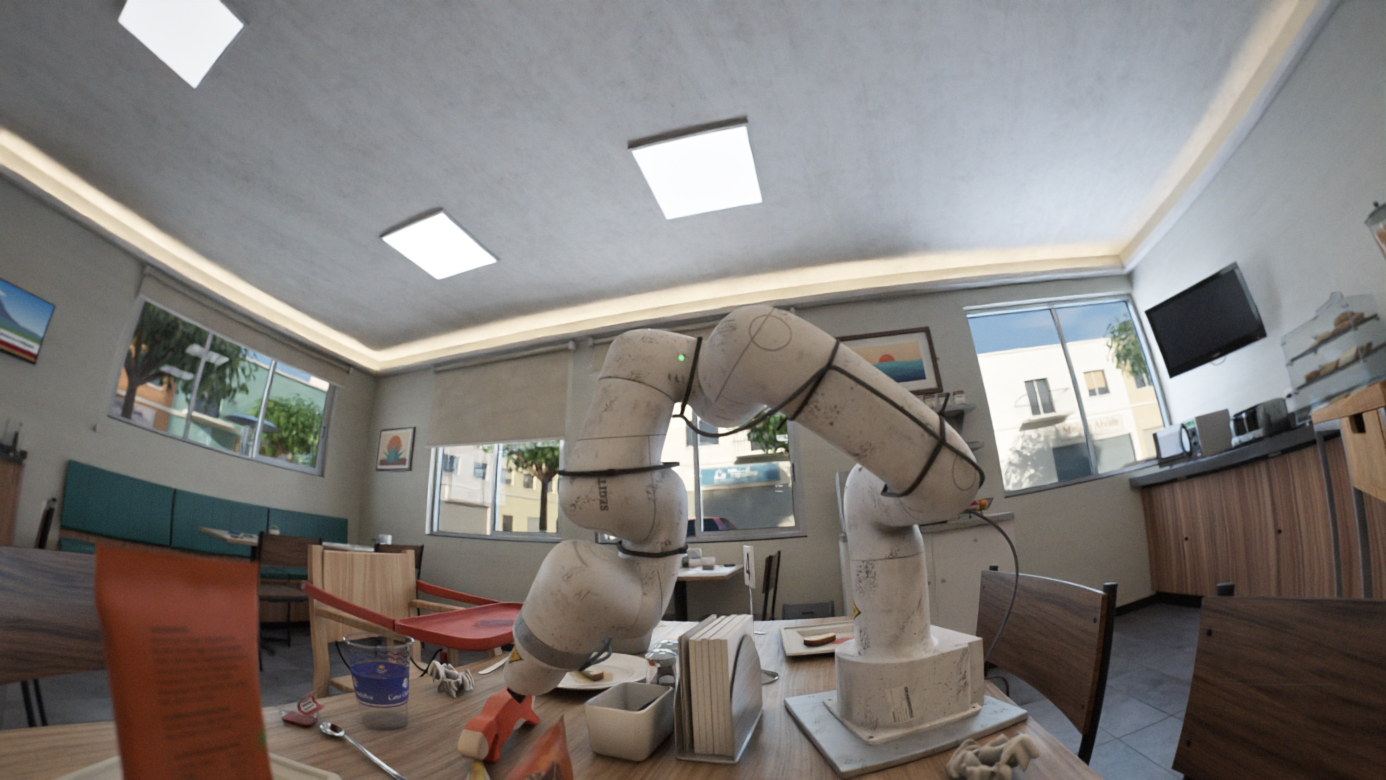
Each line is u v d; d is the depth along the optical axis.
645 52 1.534
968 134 1.917
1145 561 2.104
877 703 0.336
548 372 3.595
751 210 2.541
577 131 1.898
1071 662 0.441
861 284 3.266
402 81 1.440
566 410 3.483
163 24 0.614
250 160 1.521
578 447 0.384
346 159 1.753
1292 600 0.145
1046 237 2.705
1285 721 0.104
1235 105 1.209
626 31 1.433
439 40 1.310
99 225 1.168
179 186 1.429
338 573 0.806
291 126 1.444
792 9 1.366
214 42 0.841
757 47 1.535
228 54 0.942
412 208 2.212
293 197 1.878
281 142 1.505
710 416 0.434
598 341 3.536
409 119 1.640
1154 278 2.424
